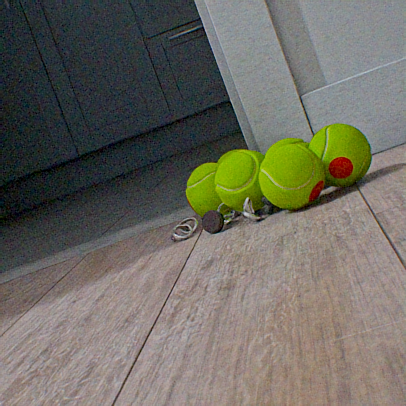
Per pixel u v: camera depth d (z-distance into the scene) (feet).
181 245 3.398
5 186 10.021
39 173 9.972
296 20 3.935
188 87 9.520
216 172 3.627
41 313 3.052
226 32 3.911
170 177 6.829
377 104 3.907
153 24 9.441
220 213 3.376
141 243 3.871
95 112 9.632
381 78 3.892
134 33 9.469
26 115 9.696
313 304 1.907
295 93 3.920
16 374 2.286
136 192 6.600
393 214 2.522
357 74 3.931
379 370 1.395
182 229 3.615
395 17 3.900
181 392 1.649
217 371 1.694
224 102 9.548
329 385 1.410
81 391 1.905
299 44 3.947
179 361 1.855
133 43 9.482
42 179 9.978
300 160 3.115
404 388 1.291
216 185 3.598
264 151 3.962
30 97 9.668
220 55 4.150
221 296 2.302
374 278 1.933
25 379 2.197
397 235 2.250
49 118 9.653
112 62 9.551
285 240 2.731
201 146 9.649
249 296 2.190
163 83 9.509
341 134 3.237
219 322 2.049
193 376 1.718
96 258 3.930
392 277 1.888
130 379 1.857
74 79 9.606
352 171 3.237
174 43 9.449
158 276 2.925
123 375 1.907
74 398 1.871
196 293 2.450
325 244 2.461
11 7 9.538
